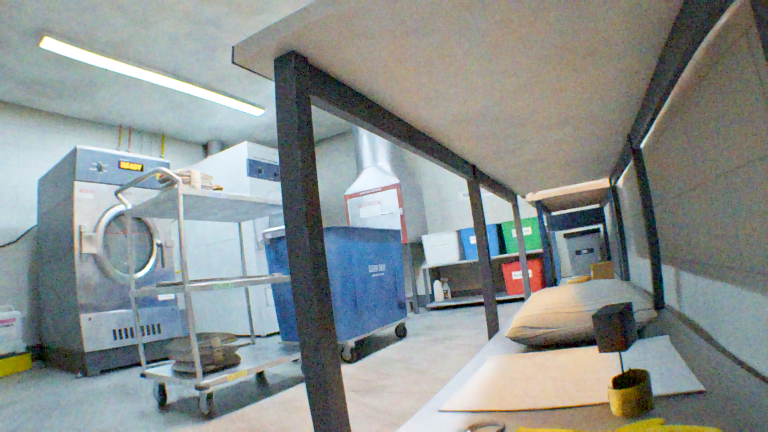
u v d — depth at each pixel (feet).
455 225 15.799
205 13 8.026
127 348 7.861
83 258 7.101
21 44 7.246
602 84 2.650
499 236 13.729
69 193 7.348
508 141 4.049
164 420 4.430
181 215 4.729
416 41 1.952
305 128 1.870
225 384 6.458
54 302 7.773
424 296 16.247
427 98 2.733
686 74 2.370
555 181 6.966
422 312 14.357
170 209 5.525
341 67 2.136
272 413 4.817
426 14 1.709
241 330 12.632
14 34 6.959
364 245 8.405
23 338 8.778
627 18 1.720
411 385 5.575
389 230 9.539
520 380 2.653
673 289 4.015
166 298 9.182
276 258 8.086
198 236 13.776
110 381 6.494
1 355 7.757
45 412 4.678
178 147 15.374
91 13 6.792
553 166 5.591
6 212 8.876
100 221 7.632
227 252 13.015
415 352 7.814
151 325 8.599
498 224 13.764
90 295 7.238
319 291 1.769
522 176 6.114
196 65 10.254
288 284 7.951
